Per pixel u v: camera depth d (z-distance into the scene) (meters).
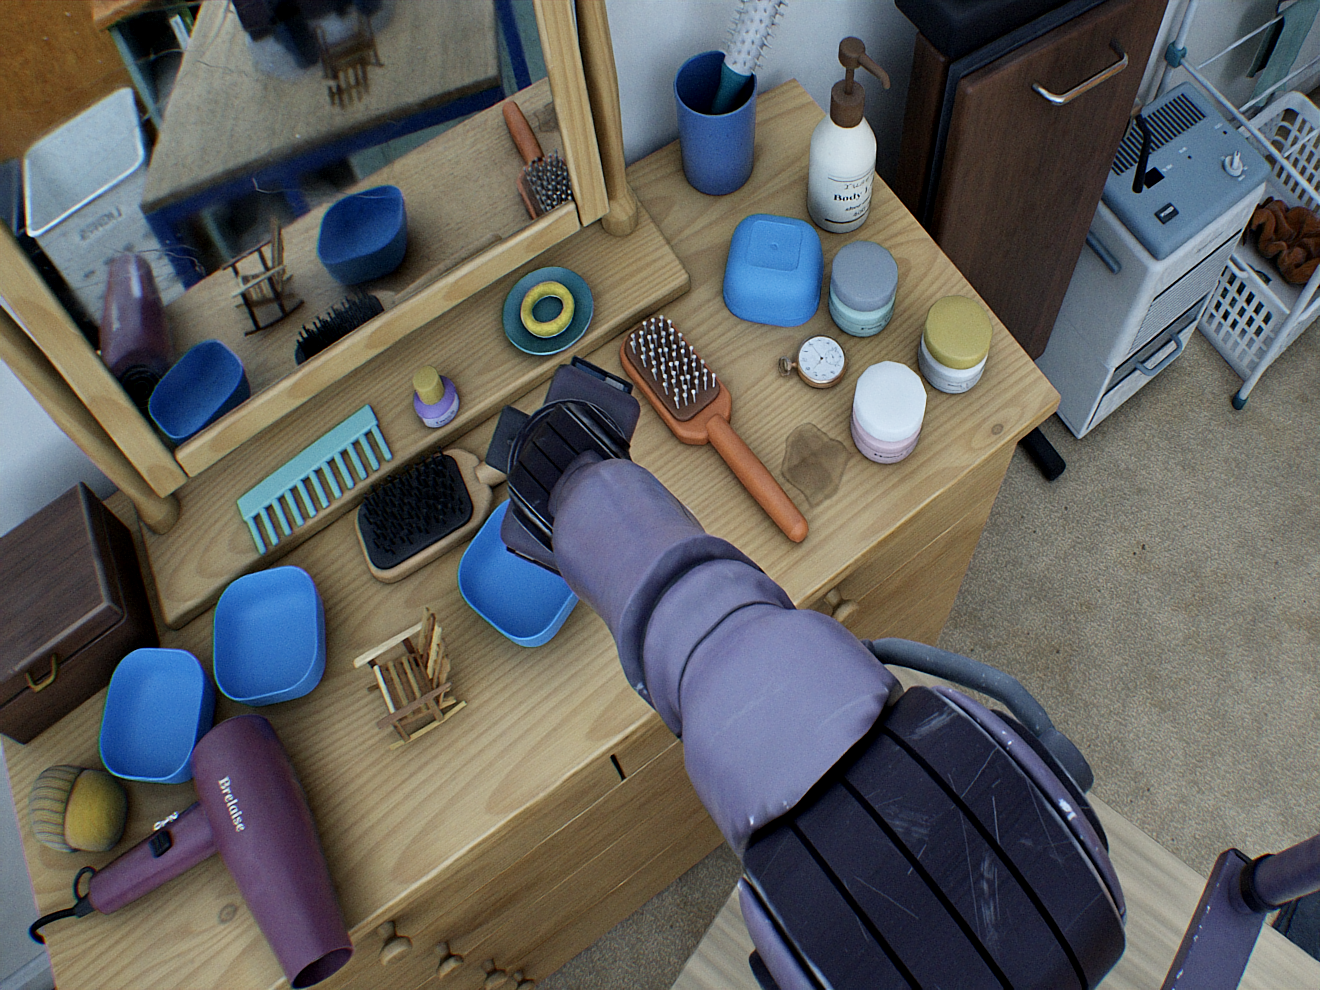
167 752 0.725
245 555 0.793
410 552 0.805
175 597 0.770
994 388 0.932
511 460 0.516
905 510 0.870
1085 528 1.827
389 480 0.821
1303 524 1.851
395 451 0.846
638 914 1.484
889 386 0.863
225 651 0.746
